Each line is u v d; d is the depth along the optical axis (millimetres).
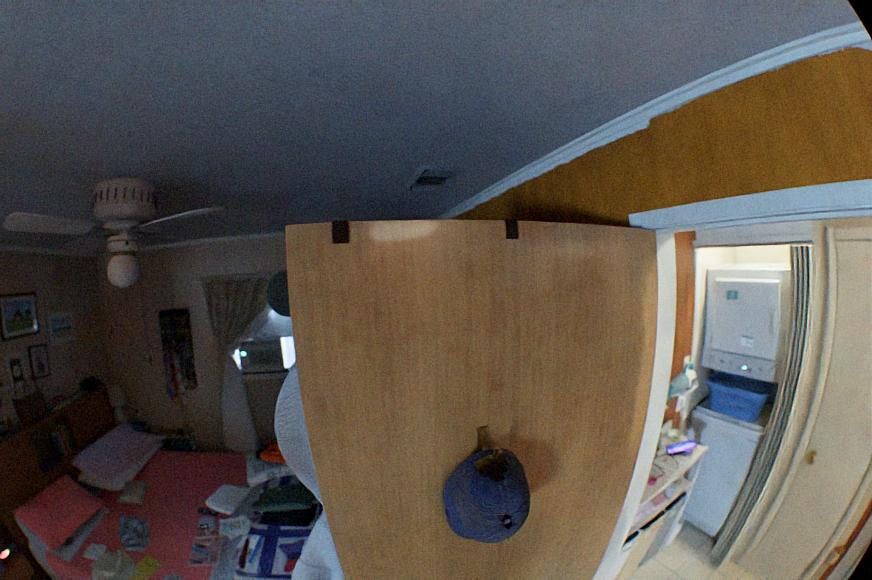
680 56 337
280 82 514
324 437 459
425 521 510
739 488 880
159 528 1014
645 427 706
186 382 2218
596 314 581
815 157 173
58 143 383
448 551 528
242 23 320
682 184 532
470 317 509
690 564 840
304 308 445
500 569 571
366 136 845
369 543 484
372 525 484
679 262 1280
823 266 518
